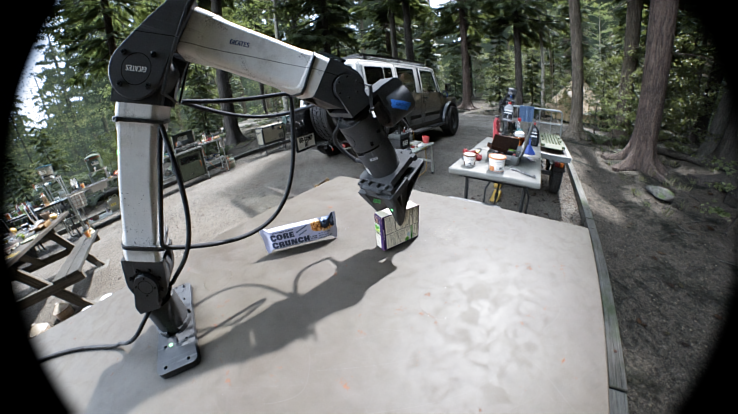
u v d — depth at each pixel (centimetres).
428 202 62.2
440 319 29.5
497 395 18.0
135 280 19.5
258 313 31.8
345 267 41.7
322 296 35.4
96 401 13.4
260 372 22.6
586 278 29.6
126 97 14.4
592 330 21.1
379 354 25.5
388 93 34.2
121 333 23.4
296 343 27.2
